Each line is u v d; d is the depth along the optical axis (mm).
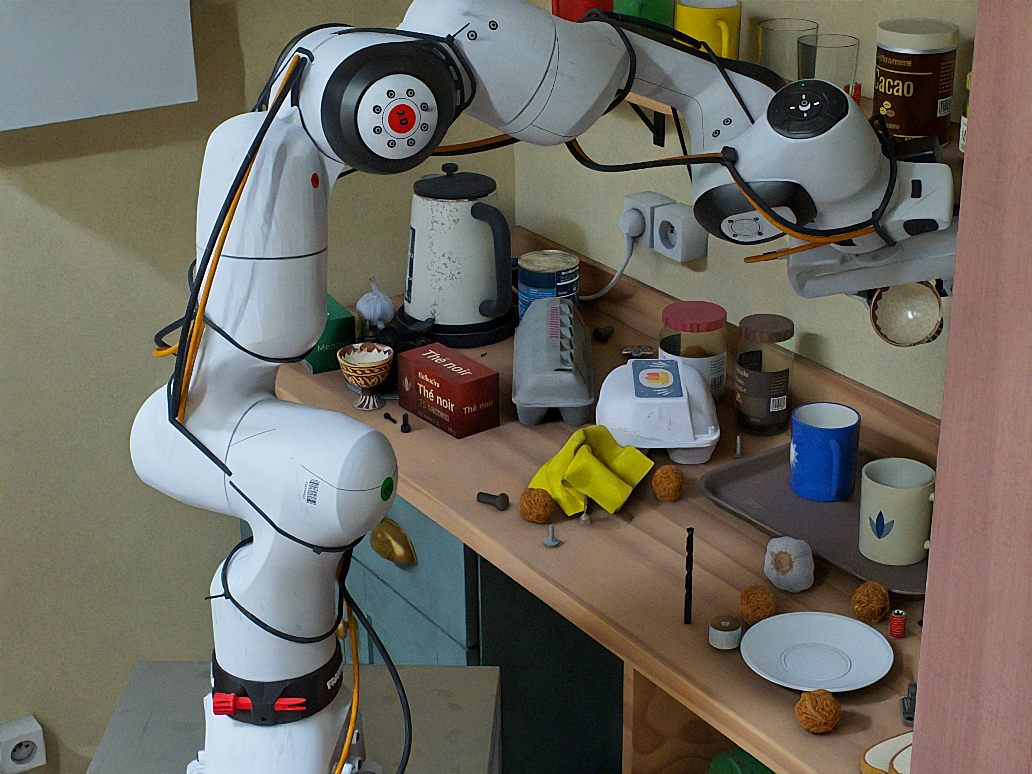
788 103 1622
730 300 2459
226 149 1473
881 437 2241
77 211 2465
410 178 2745
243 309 1496
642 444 2182
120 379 2584
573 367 2315
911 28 1911
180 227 2559
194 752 1762
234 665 1623
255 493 1535
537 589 1979
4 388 2490
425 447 2273
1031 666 1126
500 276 2507
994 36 1039
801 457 2105
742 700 1738
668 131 2490
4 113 2222
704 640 1840
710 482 2139
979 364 1108
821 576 1960
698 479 2134
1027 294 1061
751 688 1757
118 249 2517
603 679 2351
